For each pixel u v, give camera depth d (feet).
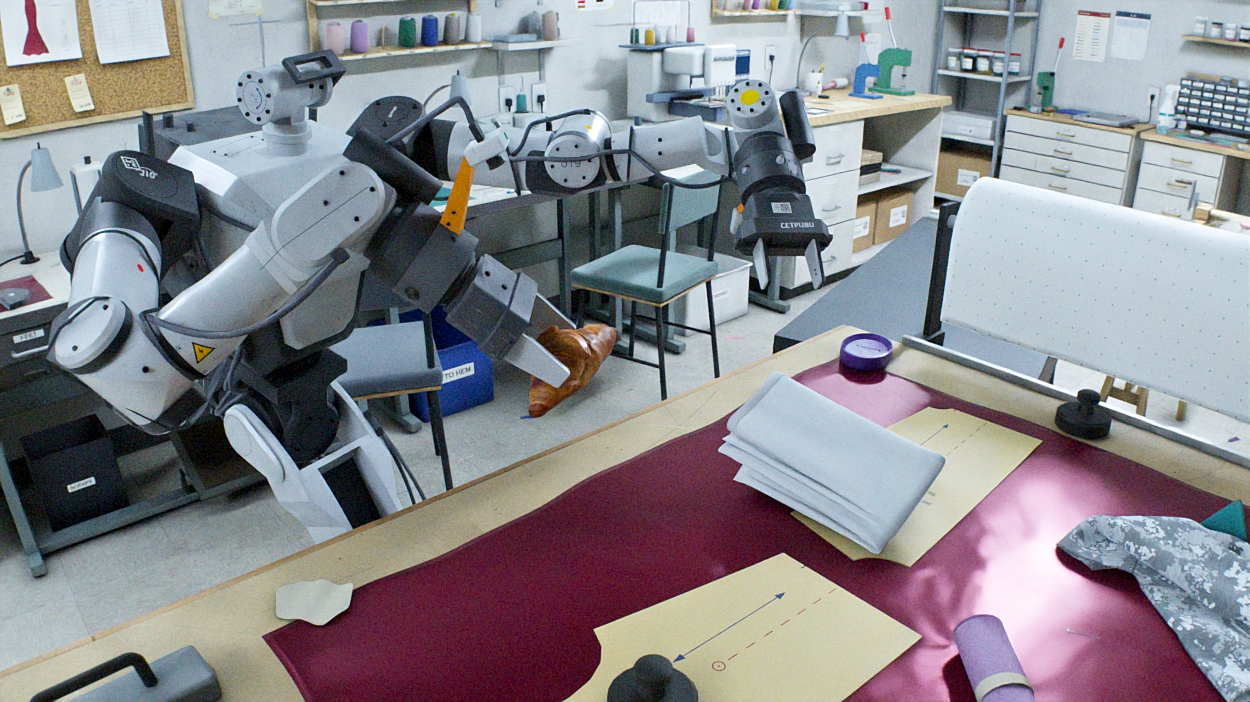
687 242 14.473
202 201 3.255
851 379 4.264
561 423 10.034
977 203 4.285
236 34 8.774
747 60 12.156
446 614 2.710
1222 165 13.701
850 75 16.072
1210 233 3.573
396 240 2.586
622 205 13.254
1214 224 8.655
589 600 2.780
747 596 2.785
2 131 7.494
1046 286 4.053
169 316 2.438
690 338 12.293
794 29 14.631
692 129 3.935
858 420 3.235
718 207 10.025
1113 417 3.877
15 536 7.788
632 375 11.198
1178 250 3.594
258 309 2.532
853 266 14.386
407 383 7.549
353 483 4.336
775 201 3.664
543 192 4.091
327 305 3.836
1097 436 3.684
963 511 3.202
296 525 8.142
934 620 2.663
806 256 3.712
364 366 7.665
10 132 7.537
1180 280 3.570
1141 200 14.913
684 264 10.241
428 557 2.982
